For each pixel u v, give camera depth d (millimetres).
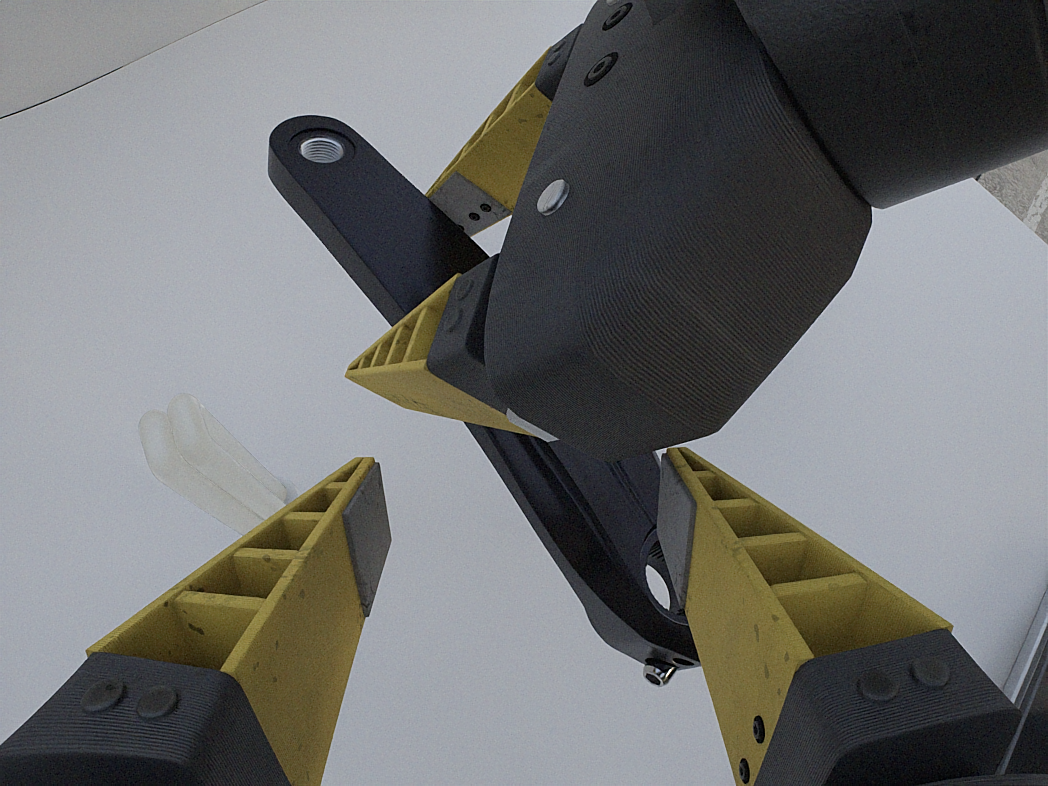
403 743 256
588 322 68
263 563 75
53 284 355
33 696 237
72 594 263
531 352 75
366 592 97
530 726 266
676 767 260
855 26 54
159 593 273
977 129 57
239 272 372
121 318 347
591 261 69
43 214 385
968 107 54
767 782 55
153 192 401
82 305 349
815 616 66
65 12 418
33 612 255
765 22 61
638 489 160
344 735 254
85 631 255
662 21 84
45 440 302
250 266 375
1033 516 340
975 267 450
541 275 75
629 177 69
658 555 177
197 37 510
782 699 54
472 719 265
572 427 83
